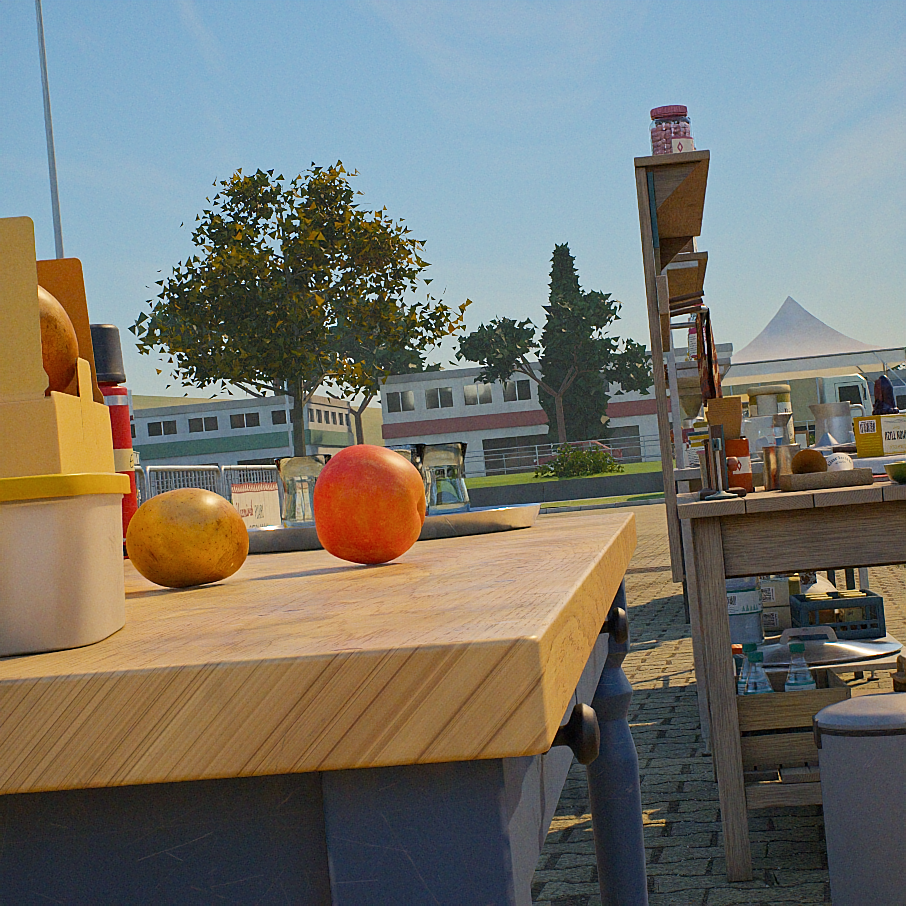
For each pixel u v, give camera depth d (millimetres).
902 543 3719
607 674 2159
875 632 6001
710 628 3743
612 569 1359
